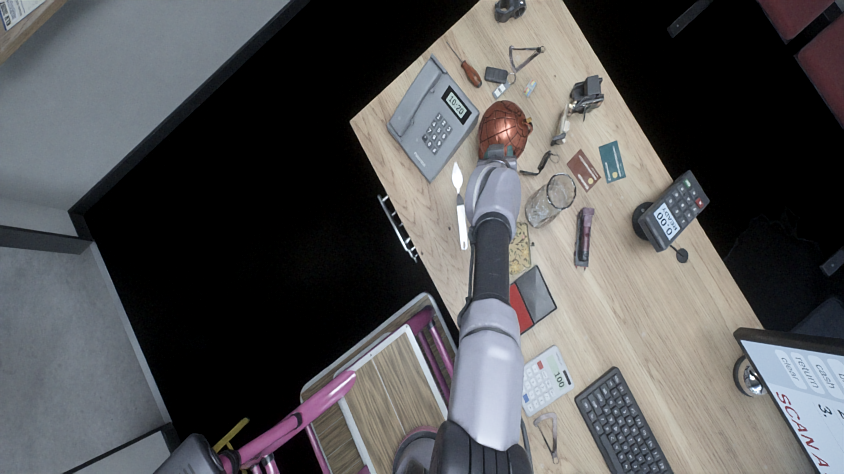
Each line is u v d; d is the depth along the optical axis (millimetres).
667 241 870
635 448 958
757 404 959
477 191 632
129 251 2182
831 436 734
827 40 1467
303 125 2128
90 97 1754
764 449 951
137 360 2136
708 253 992
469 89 1081
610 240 1018
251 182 2137
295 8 2140
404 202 1079
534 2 1079
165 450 1980
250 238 2116
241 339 2085
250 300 2094
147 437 1920
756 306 1845
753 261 1859
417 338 1801
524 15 1079
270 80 2165
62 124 1761
